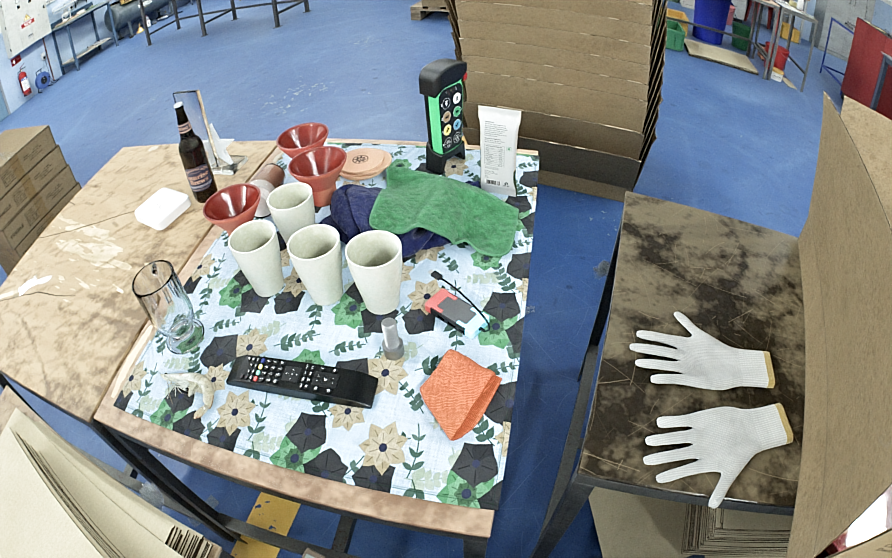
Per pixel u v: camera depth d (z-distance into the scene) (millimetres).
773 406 581
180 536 426
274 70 3388
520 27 1591
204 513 883
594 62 1581
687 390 633
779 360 655
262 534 942
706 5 3808
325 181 890
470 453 584
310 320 742
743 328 706
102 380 648
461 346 703
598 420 611
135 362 678
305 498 539
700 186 2140
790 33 3502
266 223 745
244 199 870
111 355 686
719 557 849
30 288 809
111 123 3081
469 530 513
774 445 541
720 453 549
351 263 669
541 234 1888
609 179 1951
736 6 4942
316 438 598
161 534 405
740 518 741
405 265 824
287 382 635
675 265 815
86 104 3624
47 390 621
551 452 1252
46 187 1407
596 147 1838
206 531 1061
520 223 897
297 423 613
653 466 556
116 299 781
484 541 532
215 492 1149
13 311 756
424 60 3306
